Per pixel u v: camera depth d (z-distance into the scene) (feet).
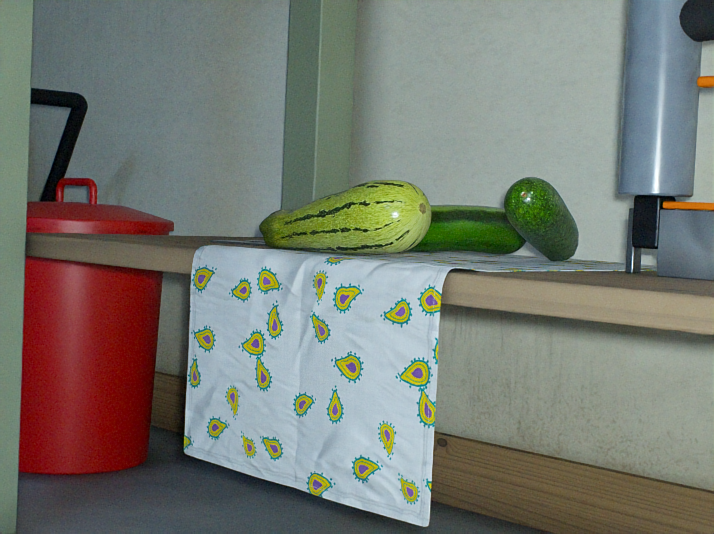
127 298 4.972
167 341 6.066
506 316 4.557
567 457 4.362
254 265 3.179
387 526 4.351
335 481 2.942
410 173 4.902
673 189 2.960
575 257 4.337
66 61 6.728
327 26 4.854
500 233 3.933
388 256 3.420
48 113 6.862
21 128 3.953
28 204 5.012
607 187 4.242
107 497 4.586
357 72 5.116
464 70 4.701
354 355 2.898
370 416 2.861
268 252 3.172
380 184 3.204
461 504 4.661
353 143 5.133
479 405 4.649
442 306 4.781
